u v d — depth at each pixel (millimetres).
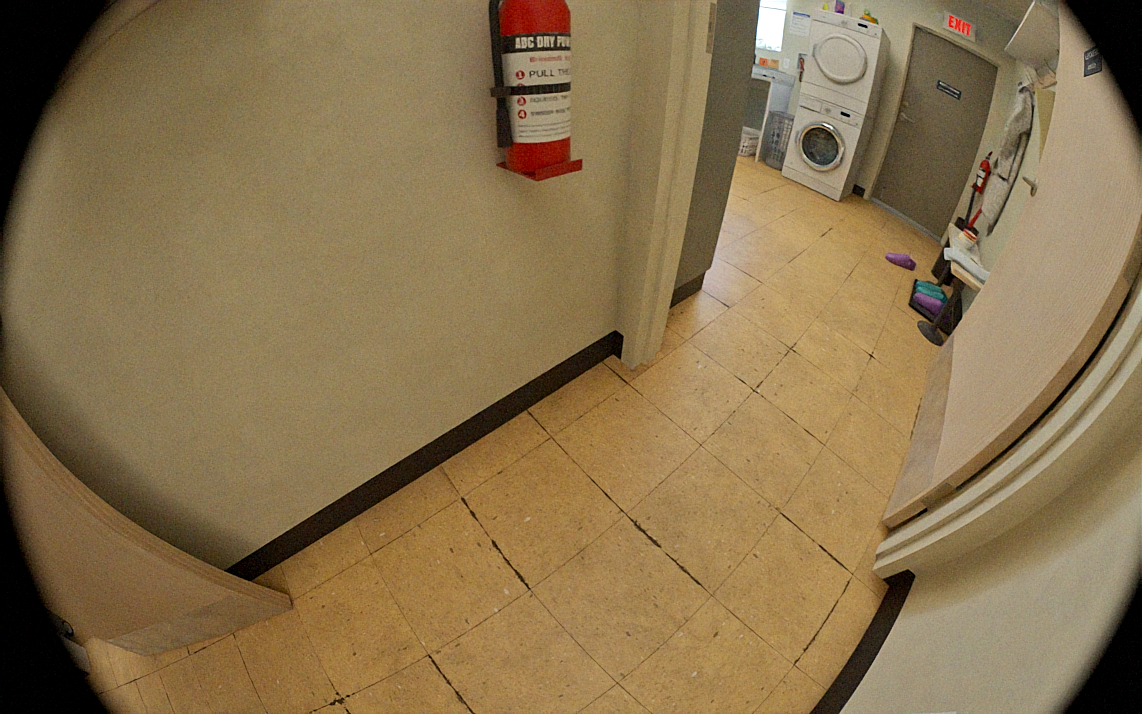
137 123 119
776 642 613
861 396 1118
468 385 867
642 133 700
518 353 926
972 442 527
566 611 700
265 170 318
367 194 454
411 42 342
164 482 352
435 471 934
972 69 1108
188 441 384
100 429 205
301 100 297
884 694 326
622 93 633
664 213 816
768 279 1595
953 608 349
